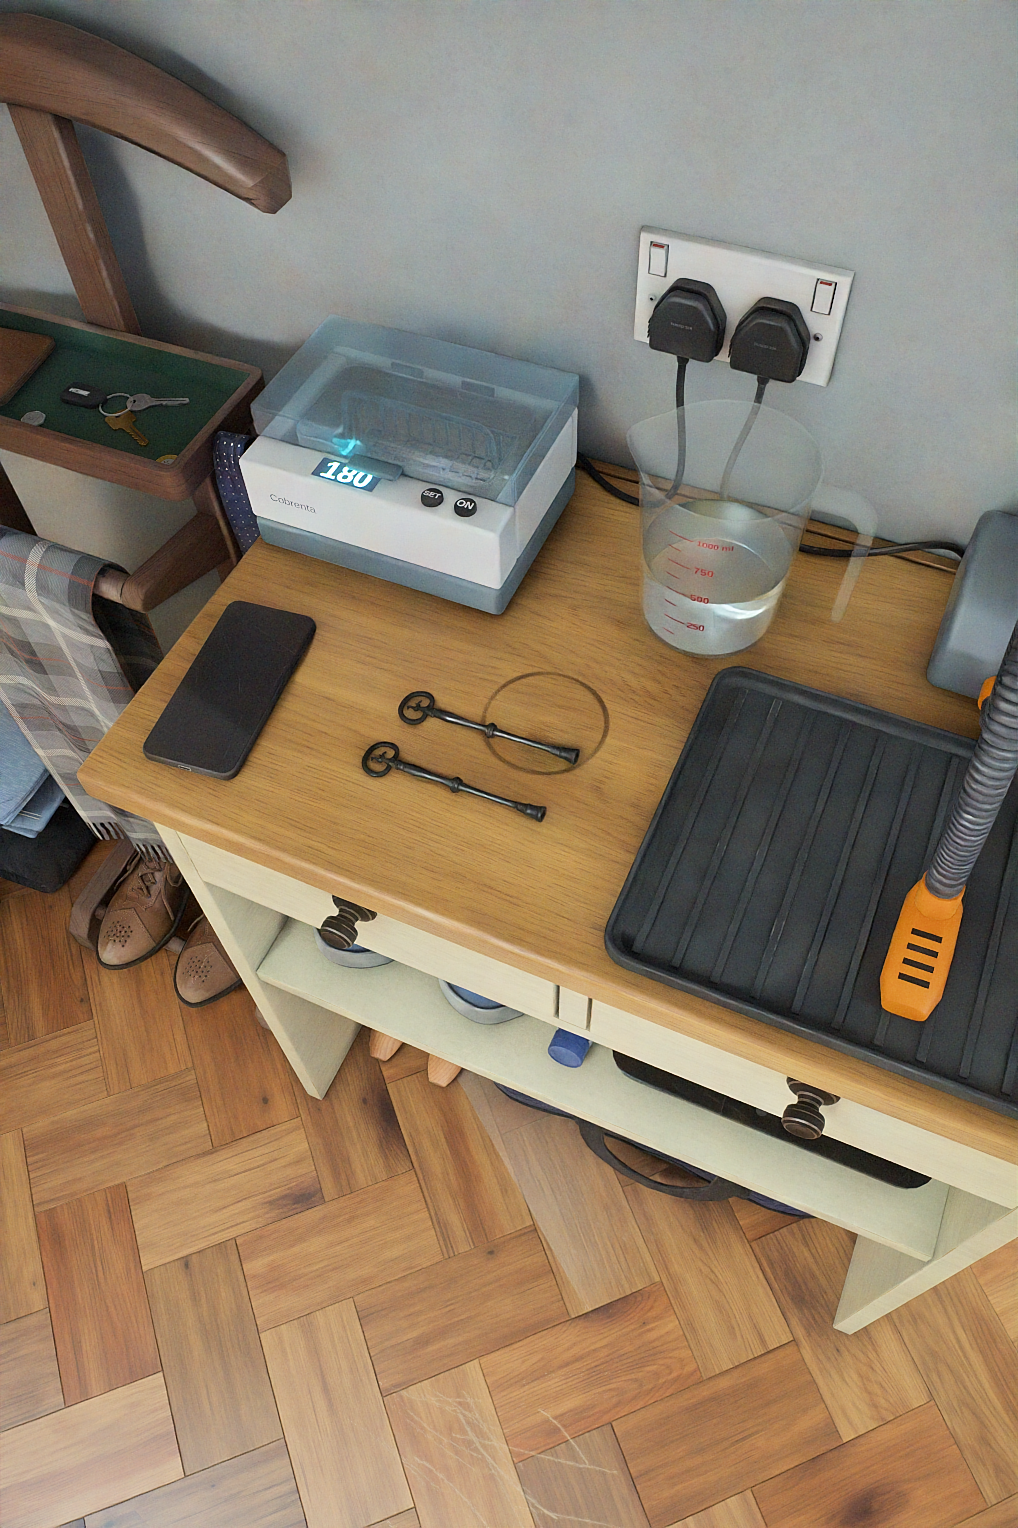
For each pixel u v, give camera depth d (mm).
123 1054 1474
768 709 787
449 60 724
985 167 641
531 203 783
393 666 824
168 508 1271
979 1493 1168
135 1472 1203
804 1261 1307
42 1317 1295
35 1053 1478
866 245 708
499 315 872
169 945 1493
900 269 711
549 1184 1367
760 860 718
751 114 673
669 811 742
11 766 1476
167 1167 1390
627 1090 1027
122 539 1365
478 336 897
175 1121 1422
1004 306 700
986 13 579
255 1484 1195
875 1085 641
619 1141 1393
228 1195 1369
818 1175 978
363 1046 1472
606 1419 1222
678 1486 1183
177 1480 1199
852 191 684
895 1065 632
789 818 738
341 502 807
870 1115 738
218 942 1442
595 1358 1257
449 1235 1337
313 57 762
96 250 912
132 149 889
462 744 783
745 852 724
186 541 938
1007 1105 616
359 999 1084
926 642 822
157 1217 1356
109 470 897
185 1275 1318
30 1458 1212
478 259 839
